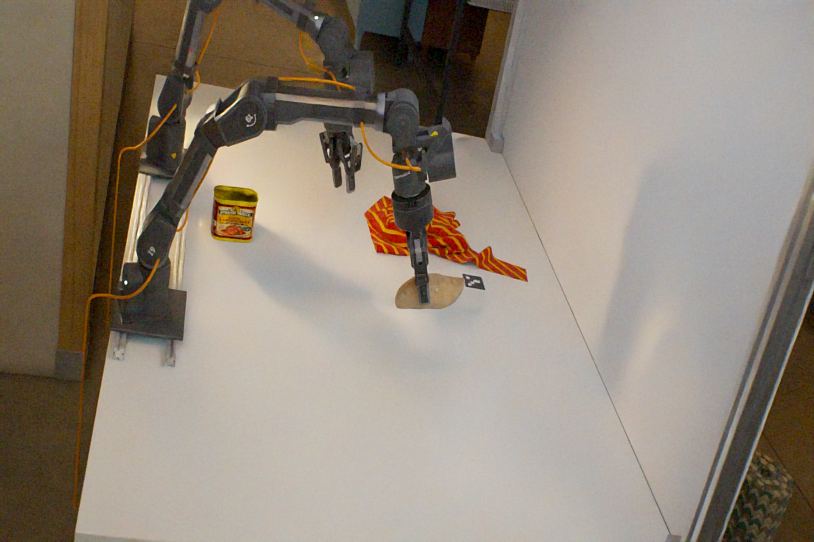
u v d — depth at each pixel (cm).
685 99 187.2
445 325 213.1
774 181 156.3
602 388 208.3
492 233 251.7
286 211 235.7
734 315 163.7
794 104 153.1
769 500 211.1
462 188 268.2
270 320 199.5
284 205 237.8
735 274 164.6
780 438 390.6
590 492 180.8
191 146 174.1
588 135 231.0
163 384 176.5
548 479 180.9
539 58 269.3
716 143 174.6
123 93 483.5
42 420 303.4
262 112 168.9
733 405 154.7
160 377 177.8
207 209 227.9
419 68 558.9
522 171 273.8
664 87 196.0
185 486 158.4
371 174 261.9
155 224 177.1
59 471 288.8
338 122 171.3
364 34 647.5
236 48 576.6
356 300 212.6
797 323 147.0
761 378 150.0
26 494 279.2
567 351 216.4
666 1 198.8
